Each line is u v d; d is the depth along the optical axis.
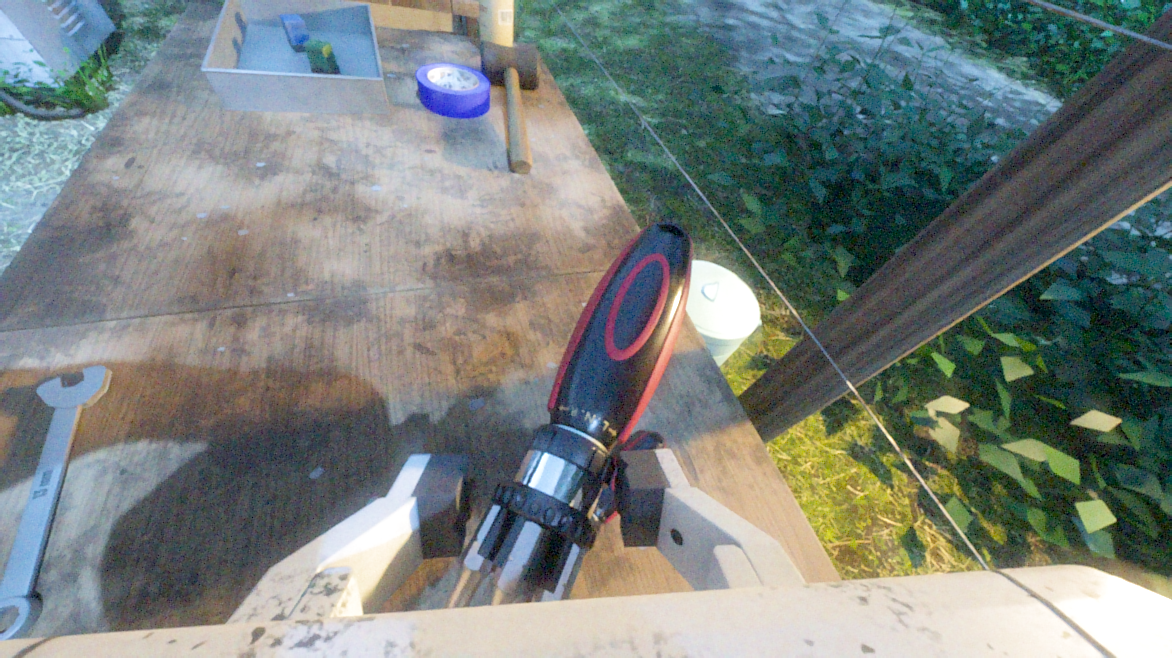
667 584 0.275
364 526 0.069
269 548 0.242
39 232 0.339
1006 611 0.052
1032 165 0.254
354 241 0.407
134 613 0.213
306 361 0.319
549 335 0.386
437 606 0.242
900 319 0.346
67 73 1.627
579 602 0.051
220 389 0.292
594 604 0.050
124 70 1.845
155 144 0.432
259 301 0.343
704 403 0.375
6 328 0.288
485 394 0.334
